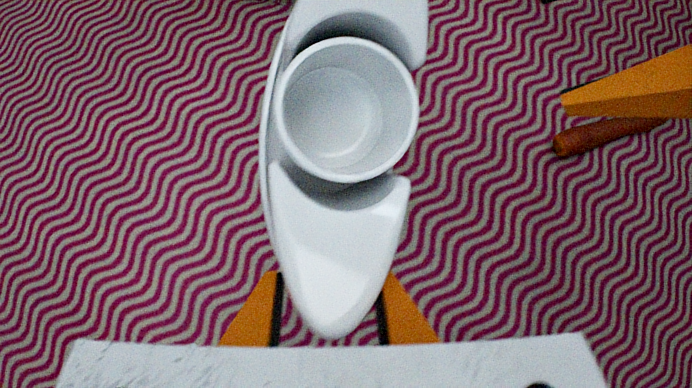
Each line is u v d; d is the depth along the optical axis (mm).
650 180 531
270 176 151
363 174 159
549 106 555
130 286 486
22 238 497
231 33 576
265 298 152
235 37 574
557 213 517
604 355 472
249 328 139
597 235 511
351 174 159
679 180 532
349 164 206
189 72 559
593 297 490
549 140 543
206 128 539
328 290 139
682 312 485
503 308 487
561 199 522
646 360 469
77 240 499
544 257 503
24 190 514
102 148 530
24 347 462
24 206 508
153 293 485
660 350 472
